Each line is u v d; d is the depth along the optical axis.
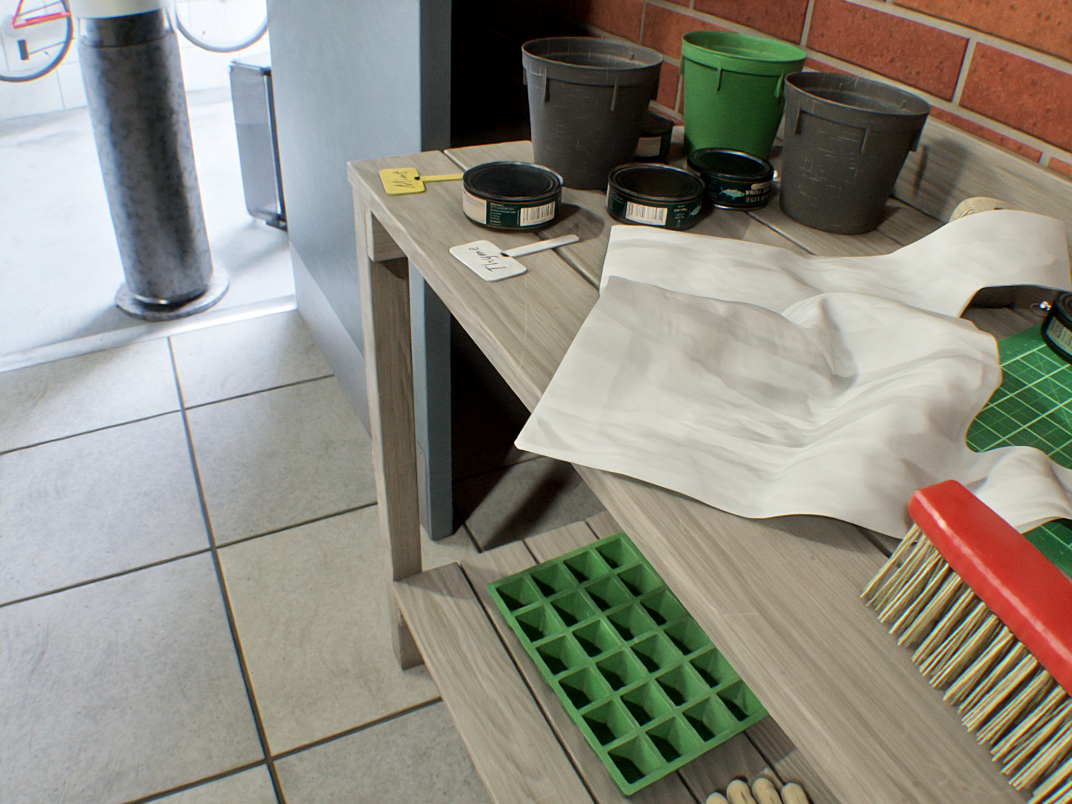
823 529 0.389
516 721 0.917
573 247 0.632
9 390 1.719
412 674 1.208
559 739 0.909
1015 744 0.279
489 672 0.970
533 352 0.504
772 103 0.769
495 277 0.579
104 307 2.038
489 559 1.123
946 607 0.335
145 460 1.561
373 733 1.120
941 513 0.315
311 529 1.442
